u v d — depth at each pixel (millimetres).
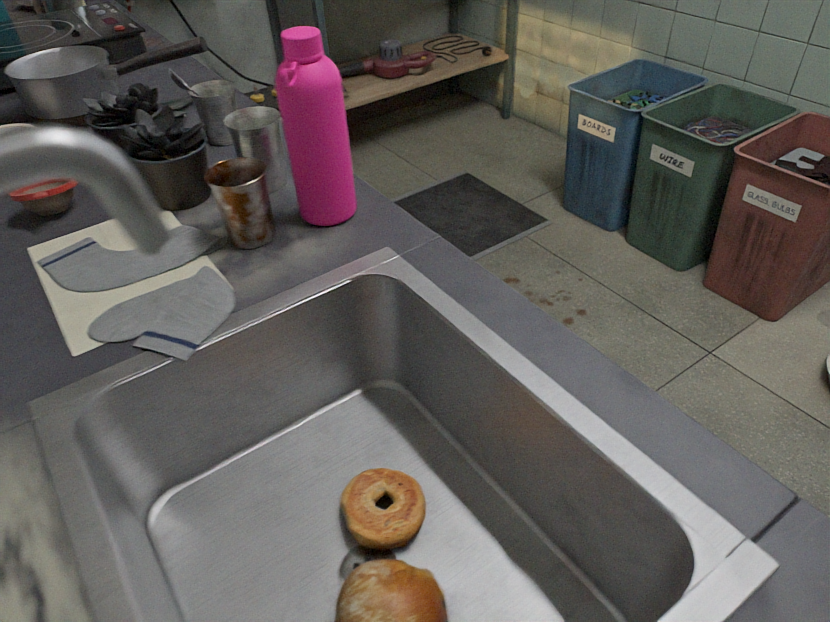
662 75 2165
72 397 563
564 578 583
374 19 2766
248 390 673
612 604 560
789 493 461
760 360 1702
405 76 2615
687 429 510
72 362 602
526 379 555
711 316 1846
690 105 1982
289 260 715
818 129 1818
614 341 1784
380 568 542
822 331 1777
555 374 562
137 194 270
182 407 632
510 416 588
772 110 1905
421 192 2467
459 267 691
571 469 536
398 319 710
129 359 598
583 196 2216
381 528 600
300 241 744
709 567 419
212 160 916
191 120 1030
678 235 1940
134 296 676
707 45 2066
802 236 1613
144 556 551
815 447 1481
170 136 783
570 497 554
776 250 1691
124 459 612
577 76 2571
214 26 2391
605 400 537
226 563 609
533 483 599
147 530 636
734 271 1830
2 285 703
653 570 492
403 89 2528
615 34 2340
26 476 503
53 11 1392
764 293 1781
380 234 748
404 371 753
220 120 923
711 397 1611
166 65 1242
